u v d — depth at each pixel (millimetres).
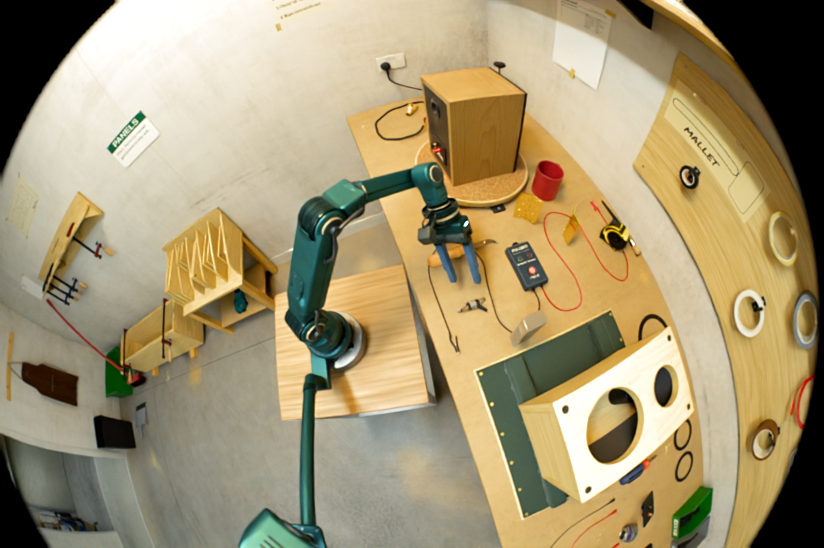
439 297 679
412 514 1243
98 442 1254
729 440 268
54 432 717
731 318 289
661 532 338
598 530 419
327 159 1228
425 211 518
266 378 1605
